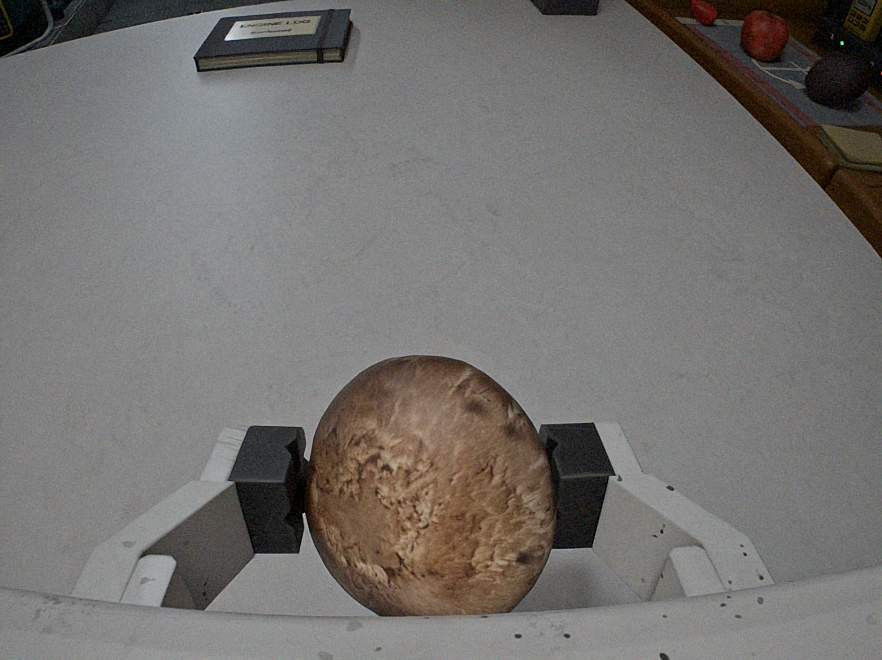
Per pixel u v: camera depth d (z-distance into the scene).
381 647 0.054
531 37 0.553
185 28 0.573
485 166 0.401
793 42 0.800
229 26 0.530
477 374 0.090
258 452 0.094
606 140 0.430
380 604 0.088
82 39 0.576
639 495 0.085
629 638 0.054
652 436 0.268
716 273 0.341
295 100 0.457
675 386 0.287
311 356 0.292
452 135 0.425
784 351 0.303
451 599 0.082
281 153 0.407
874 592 0.056
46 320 0.302
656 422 0.273
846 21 0.760
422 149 0.412
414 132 0.427
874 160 0.548
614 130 0.441
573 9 0.596
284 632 0.055
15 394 0.269
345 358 0.292
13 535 0.221
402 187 0.382
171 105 0.457
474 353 0.297
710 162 0.420
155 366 0.285
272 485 0.088
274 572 0.223
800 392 0.286
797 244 0.364
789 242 0.364
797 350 0.304
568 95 0.474
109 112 0.454
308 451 0.259
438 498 0.081
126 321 0.303
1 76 0.527
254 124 0.433
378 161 0.401
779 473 0.256
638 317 0.316
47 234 0.350
